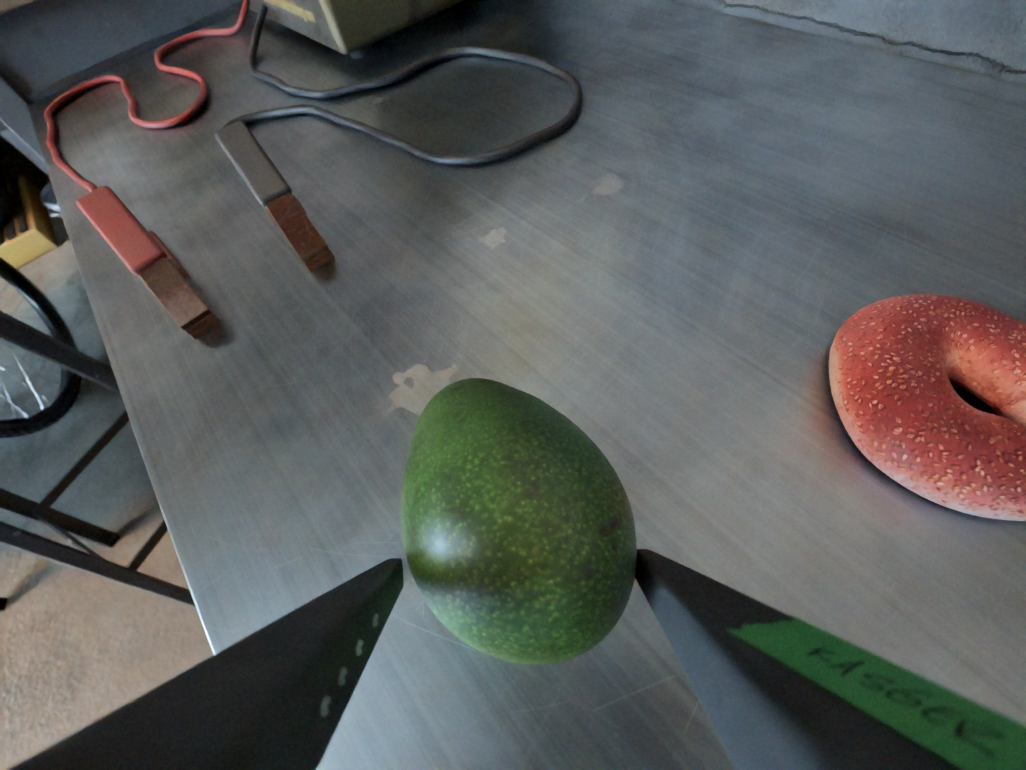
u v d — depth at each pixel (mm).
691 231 244
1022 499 136
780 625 80
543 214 269
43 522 880
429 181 303
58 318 1377
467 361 217
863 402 158
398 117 359
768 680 65
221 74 466
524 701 142
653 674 141
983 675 129
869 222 231
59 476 1205
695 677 86
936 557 147
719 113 302
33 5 567
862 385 160
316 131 365
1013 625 134
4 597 1028
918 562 147
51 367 1447
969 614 137
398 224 282
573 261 244
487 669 148
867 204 238
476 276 248
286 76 437
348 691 87
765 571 152
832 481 165
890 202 237
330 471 195
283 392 222
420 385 213
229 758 53
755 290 217
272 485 195
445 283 248
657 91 328
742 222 243
